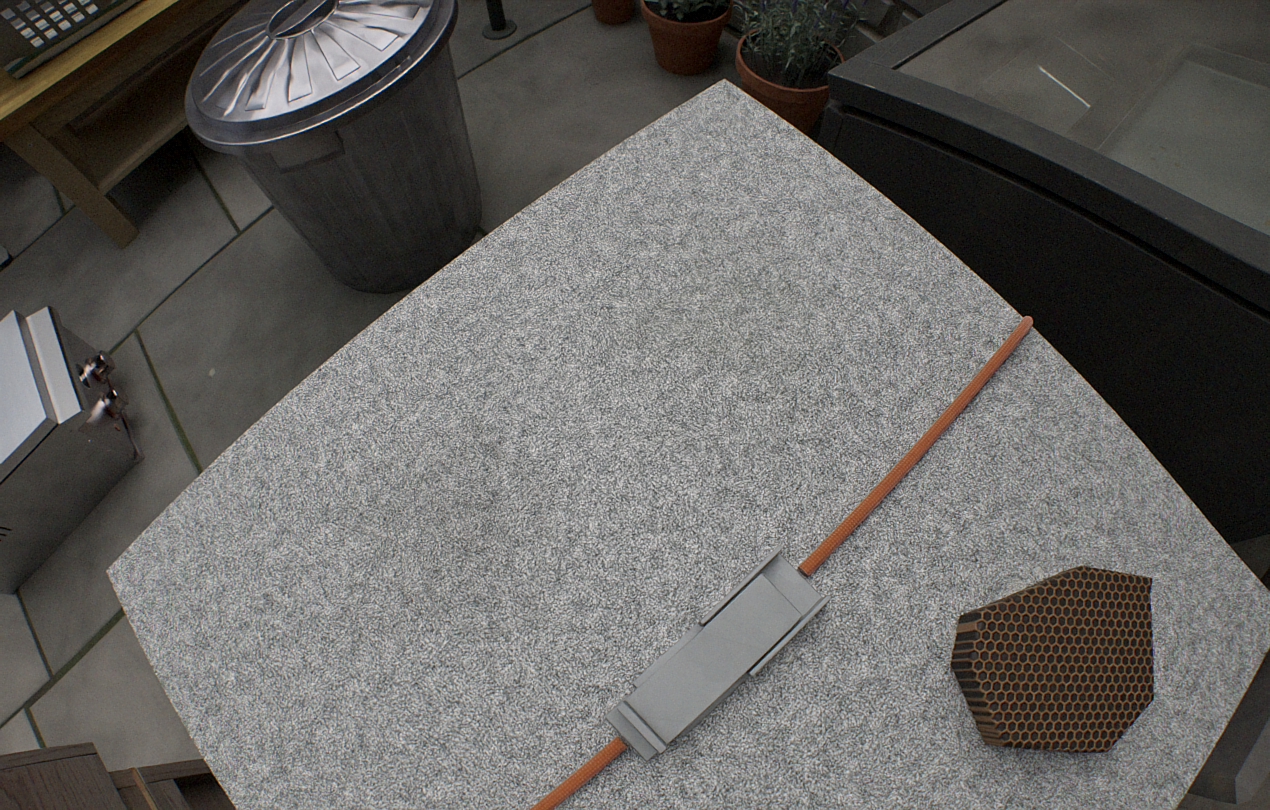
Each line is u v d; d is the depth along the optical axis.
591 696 0.292
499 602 0.307
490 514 0.321
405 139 1.000
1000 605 0.278
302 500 0.324
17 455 0.944
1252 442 0.381
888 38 0.533
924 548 0.312
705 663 0.282
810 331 0.352
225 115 0.826
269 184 0.990
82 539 1.183
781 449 0.330
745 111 0.408
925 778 0.274
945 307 0.357
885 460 0.327
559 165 1.472
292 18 0.860
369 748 0.283
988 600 0.302
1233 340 0.352
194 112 0.871
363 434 0.336
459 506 0.323
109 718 1.051
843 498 0.321
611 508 0.322
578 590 0.309
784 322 0.354
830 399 0.339
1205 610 0.292
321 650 0.299
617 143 1.492
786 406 0.338
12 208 1.547
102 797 0.377
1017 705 0.261
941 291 0.360
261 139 0.832
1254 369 0.349
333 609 0.306
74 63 1.031
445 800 0.275
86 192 1.251
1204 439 0.422
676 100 1.541
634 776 0.279
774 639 0.285
